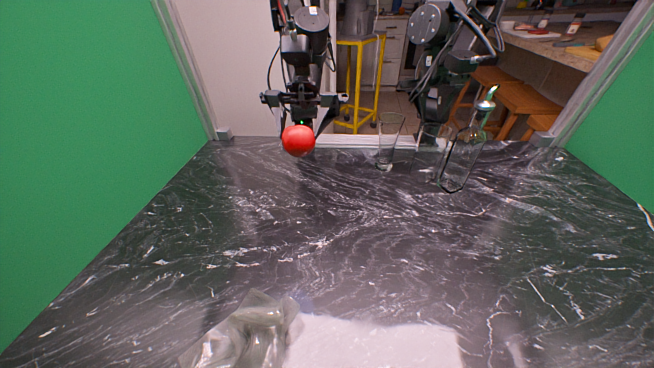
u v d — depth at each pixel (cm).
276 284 40.8
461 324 35.1
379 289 39.5
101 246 47.5
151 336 35.3
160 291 40.6
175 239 49.1
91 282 42.3
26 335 36.1
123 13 50.3
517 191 56.9
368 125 256.6
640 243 44.8
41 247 38.2
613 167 57.6
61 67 39.9
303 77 41.7
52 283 39.9
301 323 35.9
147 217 54.3
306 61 38.4
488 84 167.1
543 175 61.2
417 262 43.2
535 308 36.5
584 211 51.4
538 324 34.8
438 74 48.4
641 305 36.4
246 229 50.5
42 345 34.9
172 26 59.8
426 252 44.7
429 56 48.1
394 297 38.4
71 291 41.2
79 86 42.6
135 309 38.4
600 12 248.2
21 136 35.4
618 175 56.5
